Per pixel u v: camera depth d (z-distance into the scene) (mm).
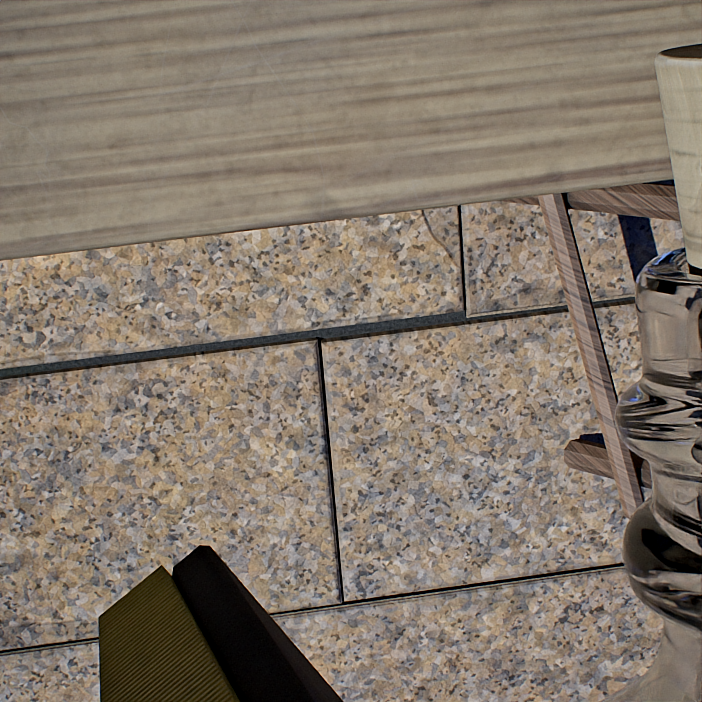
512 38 343
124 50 334
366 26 338
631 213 1059
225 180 347
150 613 67
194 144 343
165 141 342
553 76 347
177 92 339
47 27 330
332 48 339
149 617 67
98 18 331
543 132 351
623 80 349
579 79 348
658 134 355
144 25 333
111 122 339
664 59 62
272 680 56
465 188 354
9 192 342
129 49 334
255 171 347
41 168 341
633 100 351
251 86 340
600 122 352
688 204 63
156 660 63
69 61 333
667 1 344
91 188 344
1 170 340
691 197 62
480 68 345
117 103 338
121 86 337
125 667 64
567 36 344
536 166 354
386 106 345
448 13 339
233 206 349
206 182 347
